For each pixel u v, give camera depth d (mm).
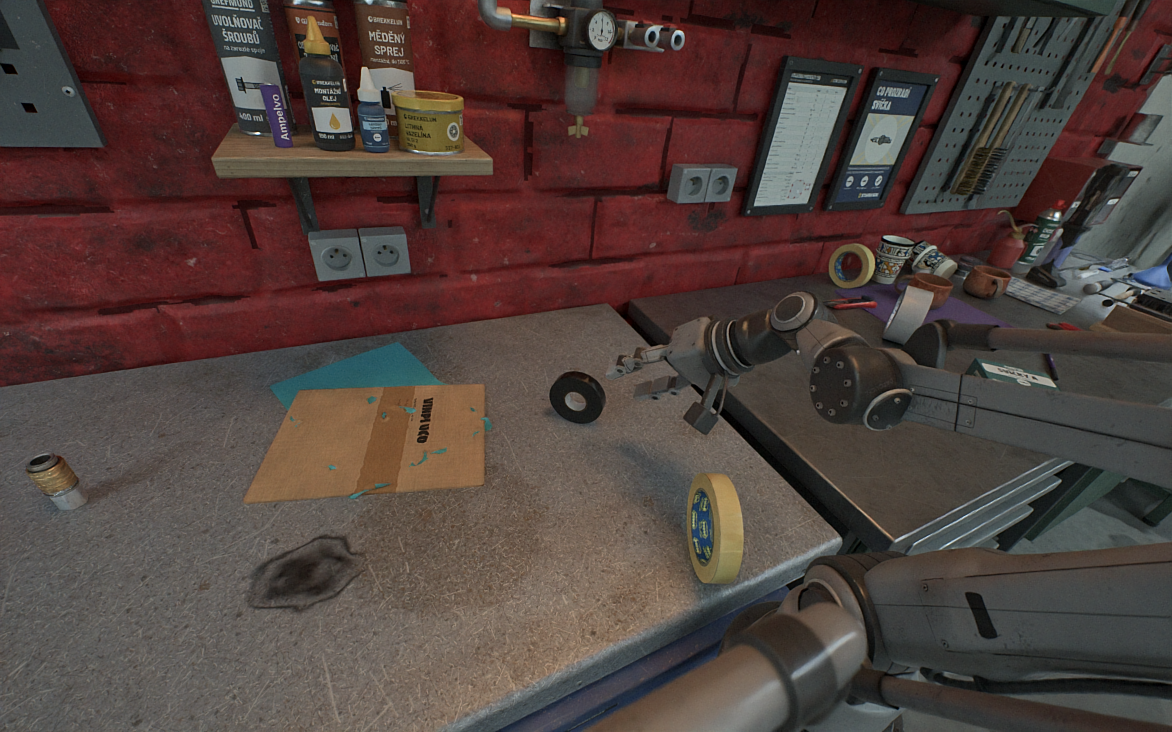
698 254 1154
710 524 563
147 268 691
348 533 539
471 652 449
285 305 803
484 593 497
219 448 621
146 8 556
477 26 703
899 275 1408
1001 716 208
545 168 866
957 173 1375
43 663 409
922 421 337
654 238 1062
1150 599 192
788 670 110
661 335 1005
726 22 878
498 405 747
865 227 1391
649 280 1130
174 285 717
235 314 775
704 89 919
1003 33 1146
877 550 627
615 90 848
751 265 1249
